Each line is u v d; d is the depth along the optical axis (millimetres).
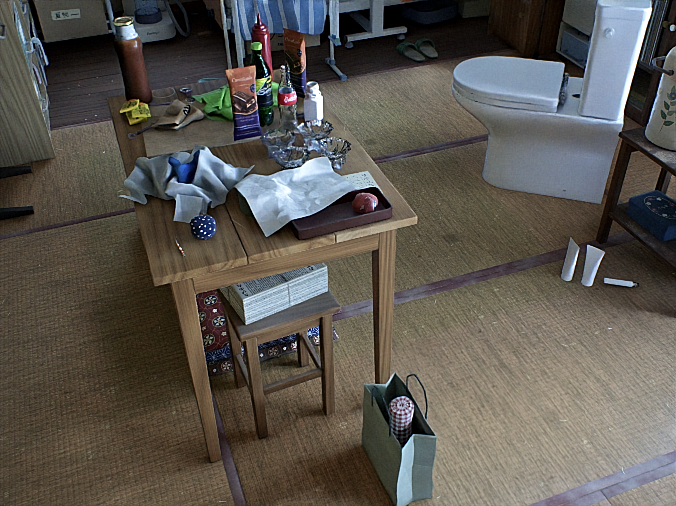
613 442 1949
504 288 2459
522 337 2272
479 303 2401
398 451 1669
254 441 1971
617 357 2197
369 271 2545
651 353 2207
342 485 1857
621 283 2448
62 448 1963
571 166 2799
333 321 2342
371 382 2134
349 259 2601
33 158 3174
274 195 1590
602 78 2491
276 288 1704
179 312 1565
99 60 4067
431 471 1750
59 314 2390
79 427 2019
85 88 3777
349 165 1779
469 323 2326
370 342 2264
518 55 4033
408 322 2333
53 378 2165
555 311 2364
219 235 1556
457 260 2585
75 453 1950
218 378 2155
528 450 1933
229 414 2046
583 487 1839
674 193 2904
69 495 1847
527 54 3982
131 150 1856
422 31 4339
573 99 2717
